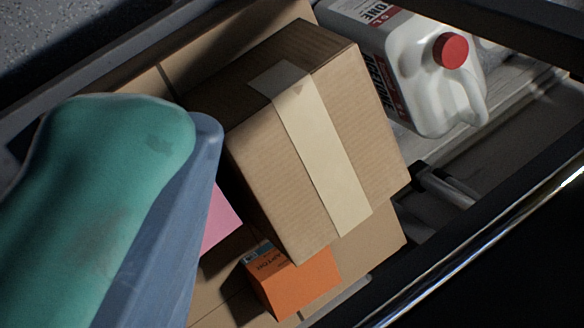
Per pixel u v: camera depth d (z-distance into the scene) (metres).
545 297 0.375
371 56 1.093
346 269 1.080
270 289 0.945
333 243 1.049
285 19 0.881
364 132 0.845
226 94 0.814
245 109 0.776
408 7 0.729
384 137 0.862
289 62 0.812
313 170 0.829
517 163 1.250
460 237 0.427
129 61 0.867
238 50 0.867
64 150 0.052
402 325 0.394
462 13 0.654
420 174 1.172
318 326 0.414
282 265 0.947
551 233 0.405
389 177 0.889
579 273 0.378
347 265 1.078
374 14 1.088
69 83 0.850
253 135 0.776
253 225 0.971
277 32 0.878
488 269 0.402
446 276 0.353
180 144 0.055
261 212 0.841
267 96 0.777
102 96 0.059
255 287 0.981
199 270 0.957
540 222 0.414
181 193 0.052
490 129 1.329
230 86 0.824
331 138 0.825
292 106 0.785
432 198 1.260
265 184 0.807
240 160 0.781
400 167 0.892
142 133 0.054
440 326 0.385
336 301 1.160
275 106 0.775
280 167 0.808
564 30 0.557
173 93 0.848
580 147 0.447
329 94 0.802
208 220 0.824
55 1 1.001
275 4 0.867
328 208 0.860
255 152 0.785
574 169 0.374
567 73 1.373
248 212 0.926
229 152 0.779
